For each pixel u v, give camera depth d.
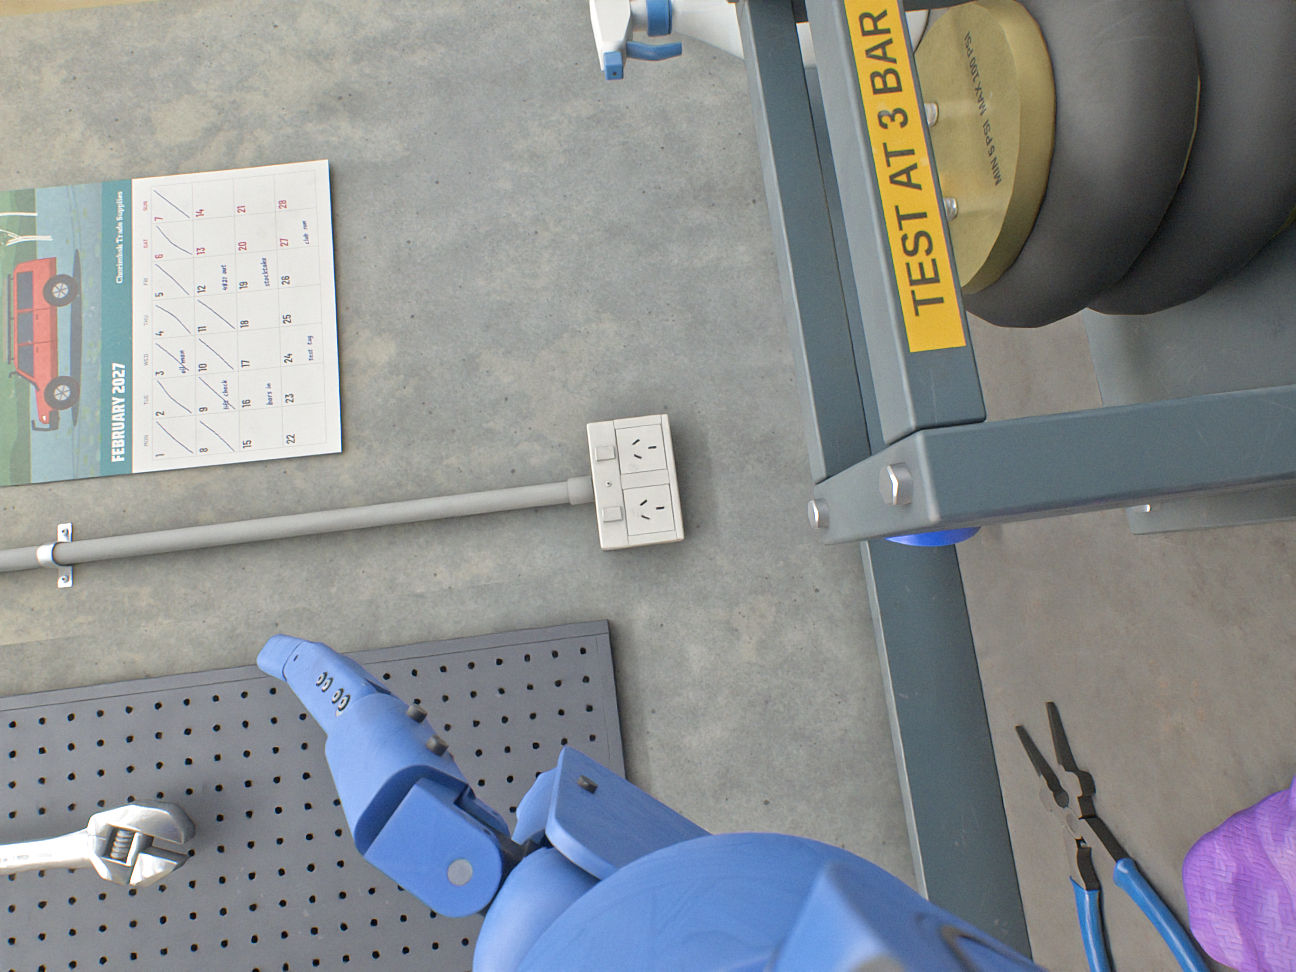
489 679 0.598
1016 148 0.239
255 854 0.576
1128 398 0.367
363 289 0.669
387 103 0.698
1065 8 0.231
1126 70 0.220
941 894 0.565
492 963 0.095
